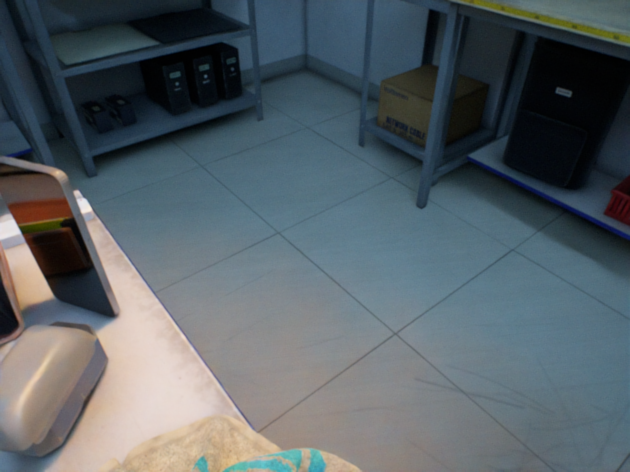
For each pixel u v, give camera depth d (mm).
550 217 1837
